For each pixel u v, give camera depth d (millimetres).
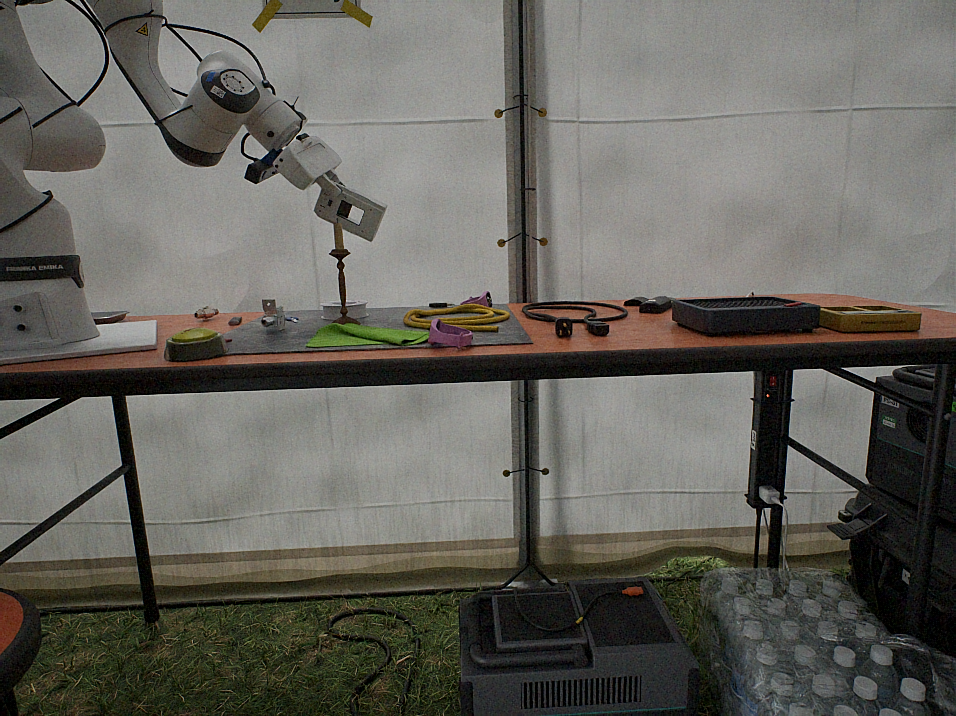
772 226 1468
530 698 1019
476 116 1388
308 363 853
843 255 1490
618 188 1433
